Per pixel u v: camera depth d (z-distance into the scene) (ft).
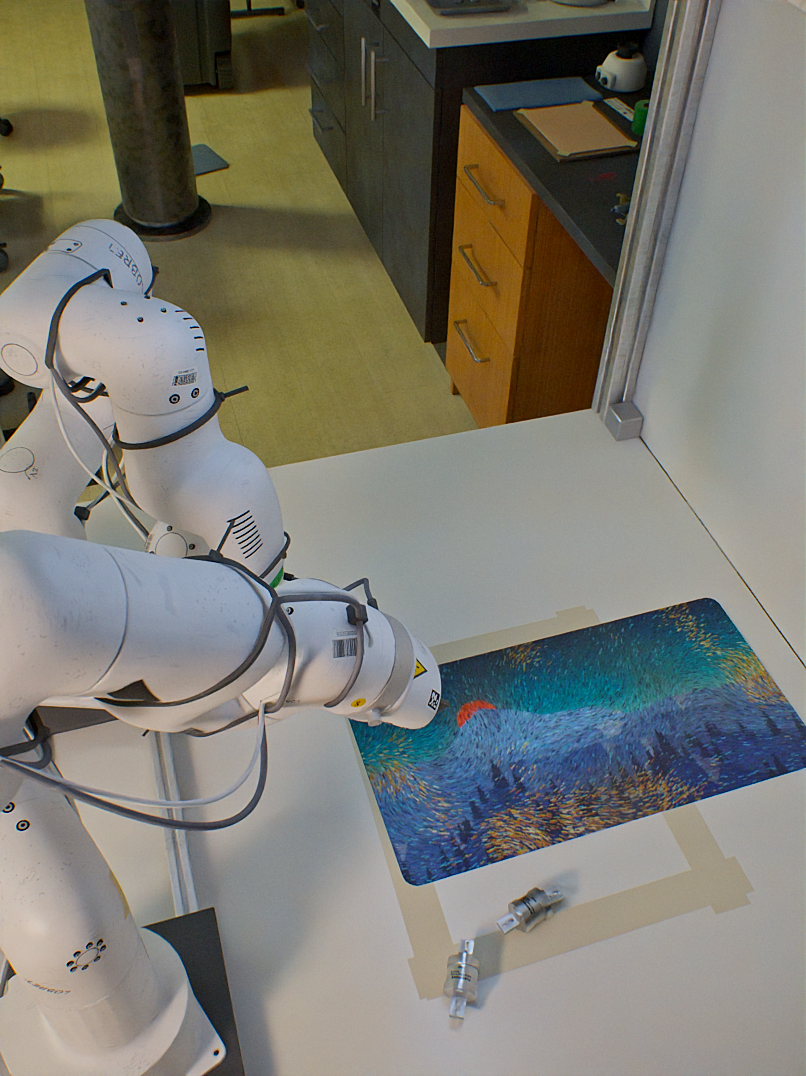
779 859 3.233
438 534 4.207
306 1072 2.766
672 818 3.324
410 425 8.648
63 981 2.114
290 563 4.074
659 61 3.665
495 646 3.803
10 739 1.619
